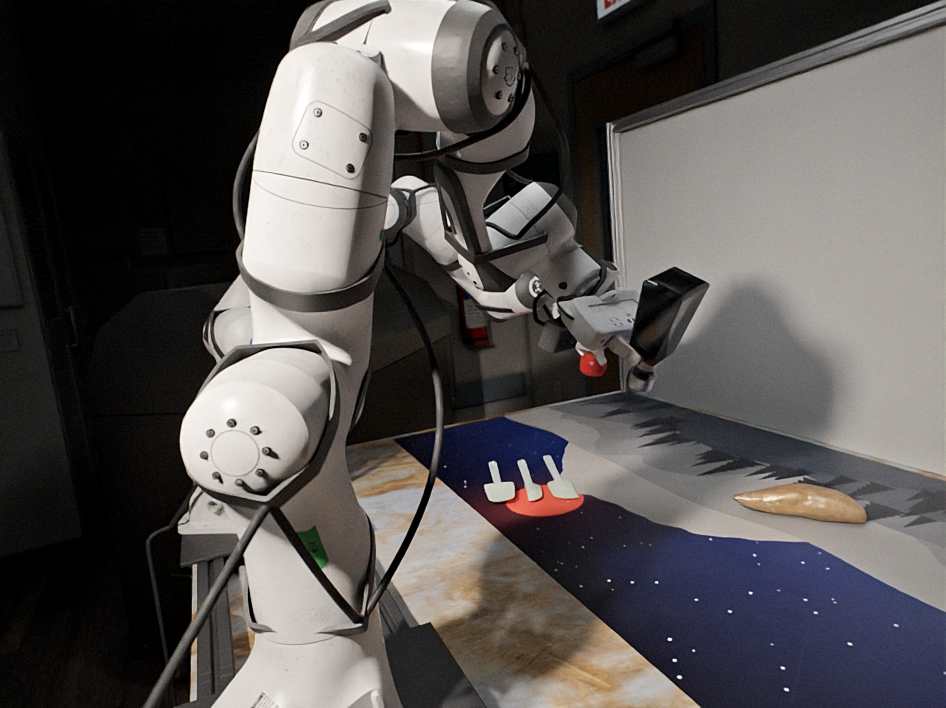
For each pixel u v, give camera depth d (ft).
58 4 14.249
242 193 20.030
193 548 3.622
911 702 2.254
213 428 1.484
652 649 2.626
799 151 4.617
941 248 3.862
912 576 2.994
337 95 1.603
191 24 15.904
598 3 9.529
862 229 4.278
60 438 9.994
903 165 3.990
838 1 6.564
